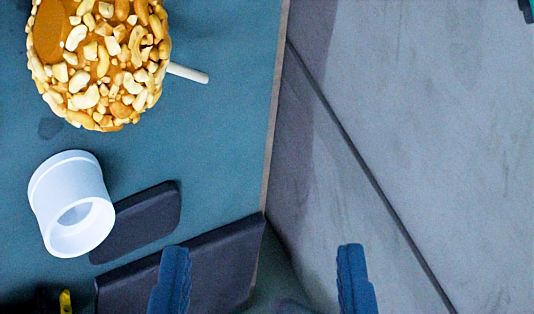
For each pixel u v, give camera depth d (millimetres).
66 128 579
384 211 719
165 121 638
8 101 531
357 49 702
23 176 587
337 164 788
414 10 601
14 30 495
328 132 789
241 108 685
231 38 617
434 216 653
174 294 262
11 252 638
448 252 647
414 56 618
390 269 755
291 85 846
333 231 862
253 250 844
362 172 740
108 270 735
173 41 583
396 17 627
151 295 261
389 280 763
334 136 778
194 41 595
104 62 434
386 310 788
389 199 720
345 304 257
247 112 694
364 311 253
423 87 617
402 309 754
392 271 752
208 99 651
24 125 554
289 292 999
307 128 854
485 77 541
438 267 669
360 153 750
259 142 737
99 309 746
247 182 771
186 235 772
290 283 1008
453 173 609
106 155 625
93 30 433
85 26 429
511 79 516
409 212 691
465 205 605
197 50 604
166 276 269
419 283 693
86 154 604
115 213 664
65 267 693
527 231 542
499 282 590
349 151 755
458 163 599
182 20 574
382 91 679
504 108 530
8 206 599
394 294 761
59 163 587
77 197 571
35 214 623
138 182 672
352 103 739
